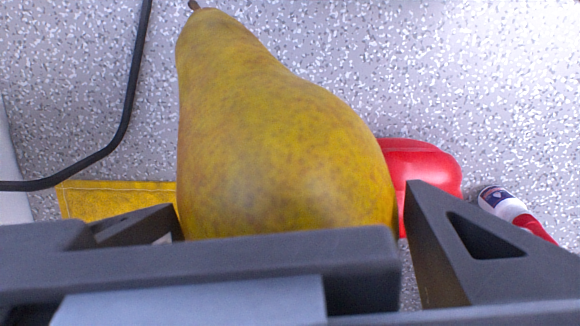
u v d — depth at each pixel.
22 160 0.319
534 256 0.079
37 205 0.334
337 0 0.264
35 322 0.062
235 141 0.093
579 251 0.328
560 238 0.324
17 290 0.056
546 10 0.261
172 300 0.053
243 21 0.272
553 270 0.075
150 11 0.272
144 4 0.264
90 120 0.304
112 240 0.078
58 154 0.315
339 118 0.098
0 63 0.290
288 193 0.086
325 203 0.086
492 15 0.264
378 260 0.052
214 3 0.268
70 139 0.310
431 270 0.094
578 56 0.271
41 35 0.281
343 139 0.094
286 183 0.086
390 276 0.054
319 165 0.088
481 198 0.306
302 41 0.275
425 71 0.279
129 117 0.296
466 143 0.297
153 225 0.099
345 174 0.090
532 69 0.275
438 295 0.090
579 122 0.288
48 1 0.273
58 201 0.327
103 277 0.055
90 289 0.056
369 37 0.272
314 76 0.284
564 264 0.076
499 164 0.302
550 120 0.288
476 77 0.279
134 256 0.058
